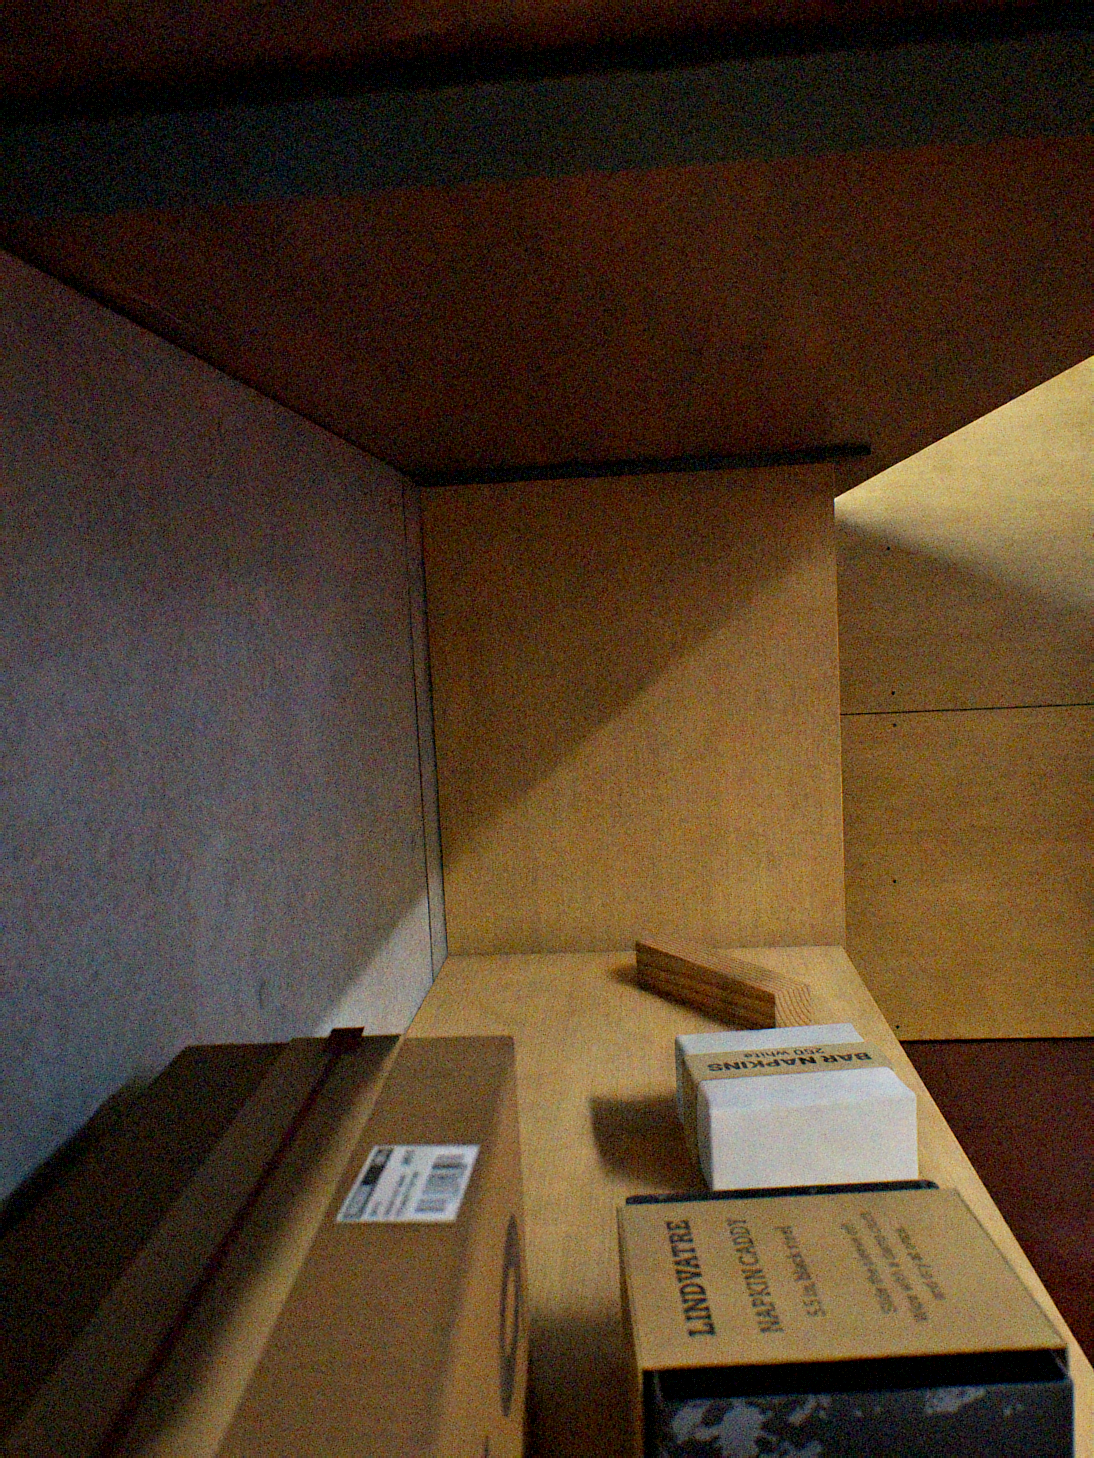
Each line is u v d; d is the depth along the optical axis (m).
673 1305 0.436
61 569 0.425
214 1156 0.379
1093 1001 2.293
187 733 0.535
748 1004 0.927
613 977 1.076
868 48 0.273
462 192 0.370
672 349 0.613
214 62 0.277
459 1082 0.431
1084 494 2.195
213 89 0.285
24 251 0.405
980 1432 0.388
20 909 0.388
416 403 0.731
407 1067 0.447
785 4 0.263
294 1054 0.466
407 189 0.365
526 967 1.120
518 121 0.302
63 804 0.419
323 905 0.744
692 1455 0.388
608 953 1.152
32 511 0.406
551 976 1.089
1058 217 0.425
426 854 1.085
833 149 0.332
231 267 0.435
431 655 1.142
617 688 1.132
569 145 0.319
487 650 1.137
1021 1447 0.389
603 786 1.143
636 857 1.147
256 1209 0.344
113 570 0.467
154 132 0.297
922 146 0.333
